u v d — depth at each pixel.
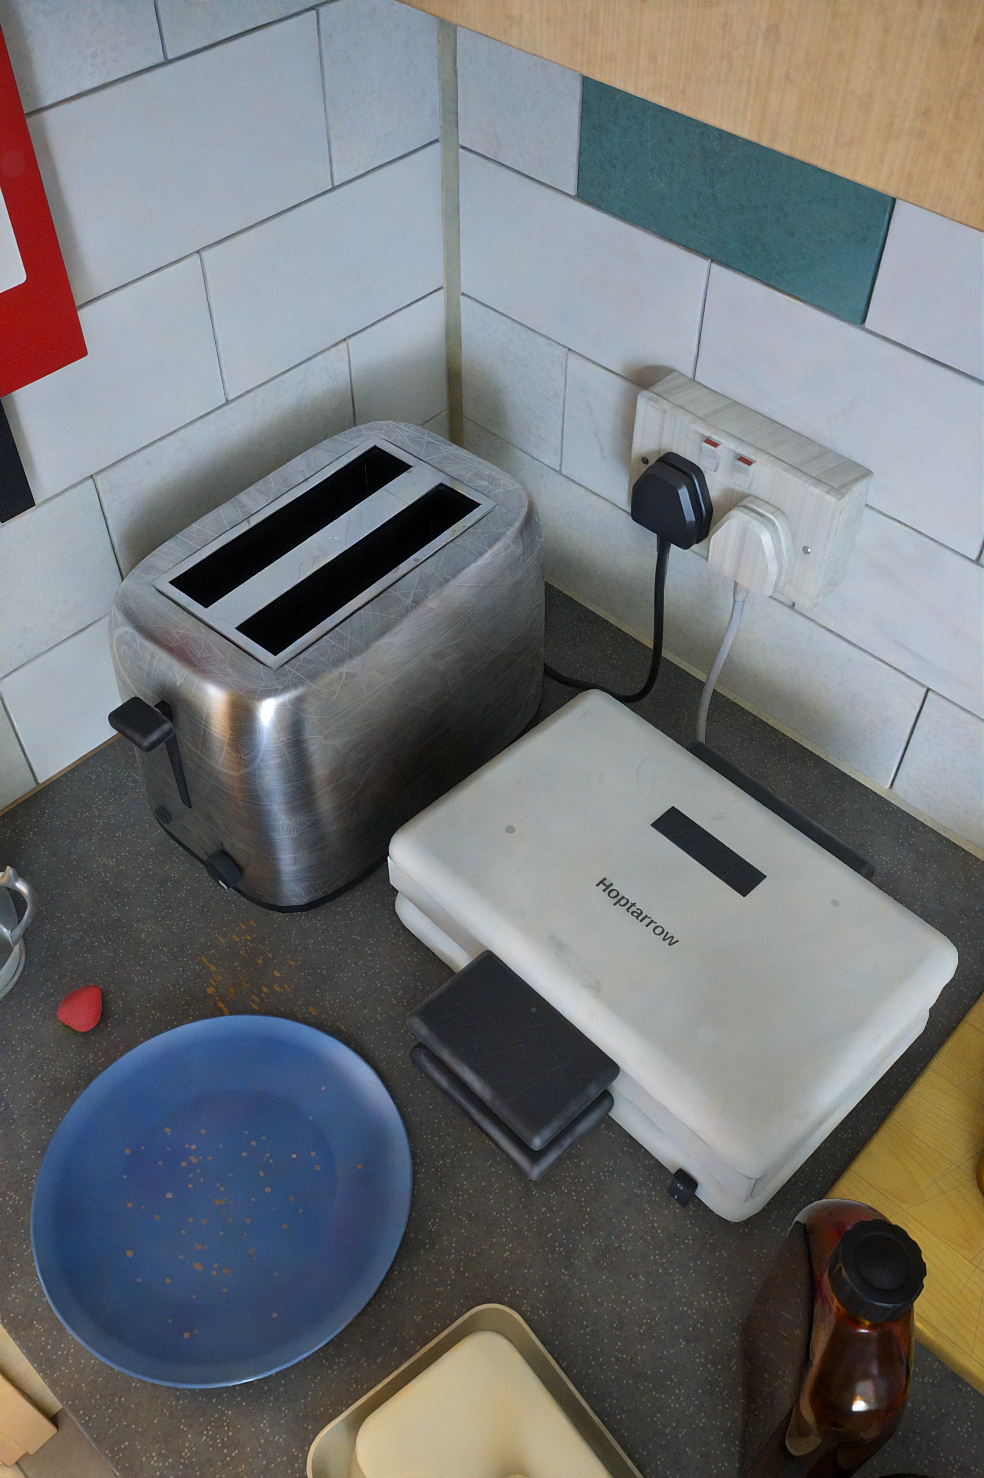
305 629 0.759
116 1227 0.681
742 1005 0.660
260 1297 0.658
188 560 0.743
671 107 0.327
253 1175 0.699
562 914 0.695
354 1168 0.700
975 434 0.671
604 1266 0.674
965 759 0.805
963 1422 0.626
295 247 0.786
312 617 0.758
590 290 0.808
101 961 0.792
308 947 0.798
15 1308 0.661
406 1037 0.759
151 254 0.714
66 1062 0.749
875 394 0.701
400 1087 0.738
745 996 0.663
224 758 0.707
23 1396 1.340
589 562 0.964
